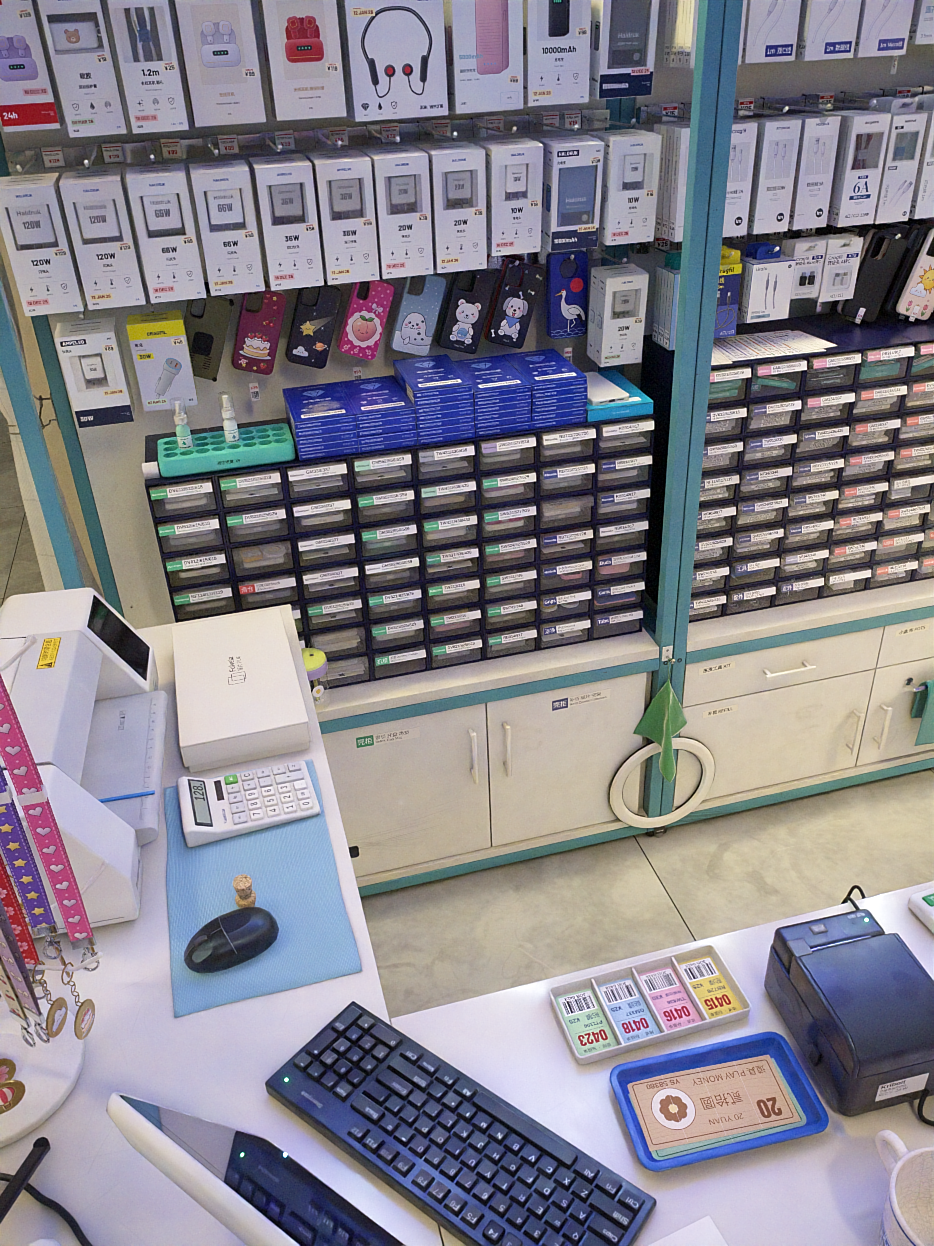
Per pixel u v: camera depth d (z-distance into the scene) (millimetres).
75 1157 933
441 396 1780
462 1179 879
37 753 1143
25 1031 906
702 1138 920
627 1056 999
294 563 1856
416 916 2202
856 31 1734
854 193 1874
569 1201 862
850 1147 912
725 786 2369
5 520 4027
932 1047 900
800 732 2344
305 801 1310
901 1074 911
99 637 1403
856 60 1980
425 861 2239
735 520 2069
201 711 1431
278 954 1120
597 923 2166
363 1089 962
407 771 2096
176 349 1733
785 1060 978
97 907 1141
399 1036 1017
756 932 1124
